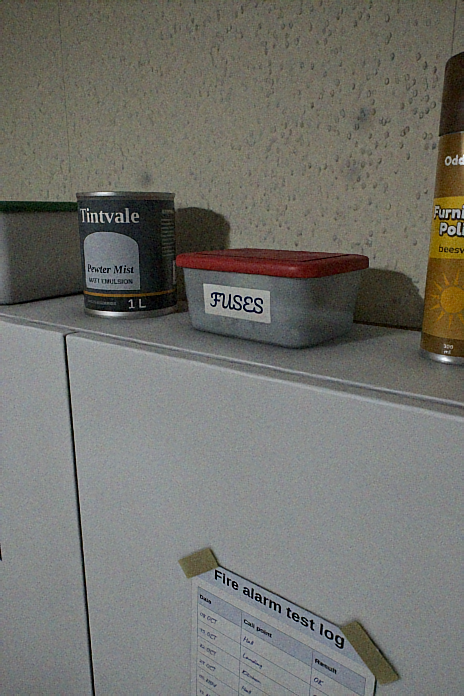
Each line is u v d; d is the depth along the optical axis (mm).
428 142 495
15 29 795
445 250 396
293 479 392
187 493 461
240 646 458
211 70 614
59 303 673
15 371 581
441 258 400
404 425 333
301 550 401
